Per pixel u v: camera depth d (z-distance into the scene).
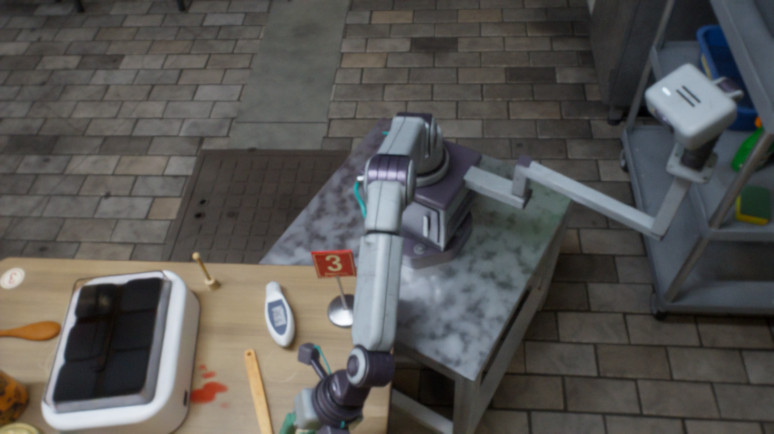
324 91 2.565
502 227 1.384
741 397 1.673
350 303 1.072
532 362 1.776
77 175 2.370
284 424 0.812
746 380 1.701
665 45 1.813
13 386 0.977
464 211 1.291
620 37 2.006
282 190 2.246
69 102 2.639
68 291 1.141
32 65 2.822
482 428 1.671
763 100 1.160
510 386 1.738
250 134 2.438
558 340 1.815
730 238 1.410
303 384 0.998
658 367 1.742
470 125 2.386
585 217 2.079
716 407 1.662
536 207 1.411
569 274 1.946
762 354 1.743
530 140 2.313
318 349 0.824
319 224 1.425
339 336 1.046
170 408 0.927
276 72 2.664
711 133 0.732
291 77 2.636
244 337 1.057
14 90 2.718
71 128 2.537
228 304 1.100
